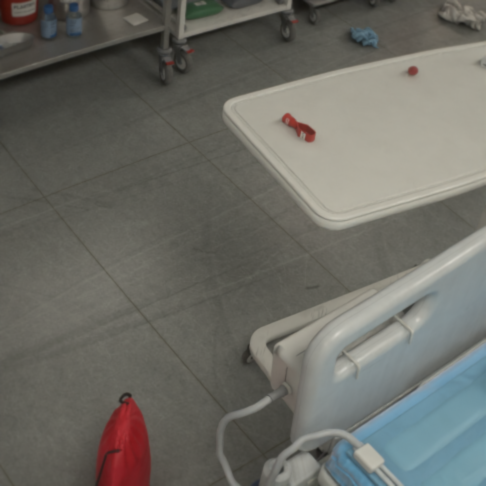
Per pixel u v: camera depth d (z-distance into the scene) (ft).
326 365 4.582
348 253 9.113
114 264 8.624
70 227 8.948
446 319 5.357
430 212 9.769
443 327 5.411
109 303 8.234
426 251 9.270
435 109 5.831
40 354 7.680
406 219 9.629
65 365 7.624
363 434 5.060
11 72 9.525
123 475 5.753
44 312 8.054
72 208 9.167
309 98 5.742
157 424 7.275
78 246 8.755
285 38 12.247
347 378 4.887
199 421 7.347
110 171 9.688
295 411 4.954
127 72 11.235
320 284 8.730
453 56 6.431
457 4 13.677
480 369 5.488
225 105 5.560
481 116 5.843
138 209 9.267
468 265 5.039
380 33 12.807
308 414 4.878
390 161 5.321
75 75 11.068
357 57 12.172
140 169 9.770
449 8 13.369
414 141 5.513
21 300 8.129
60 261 8.570
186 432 7.248
